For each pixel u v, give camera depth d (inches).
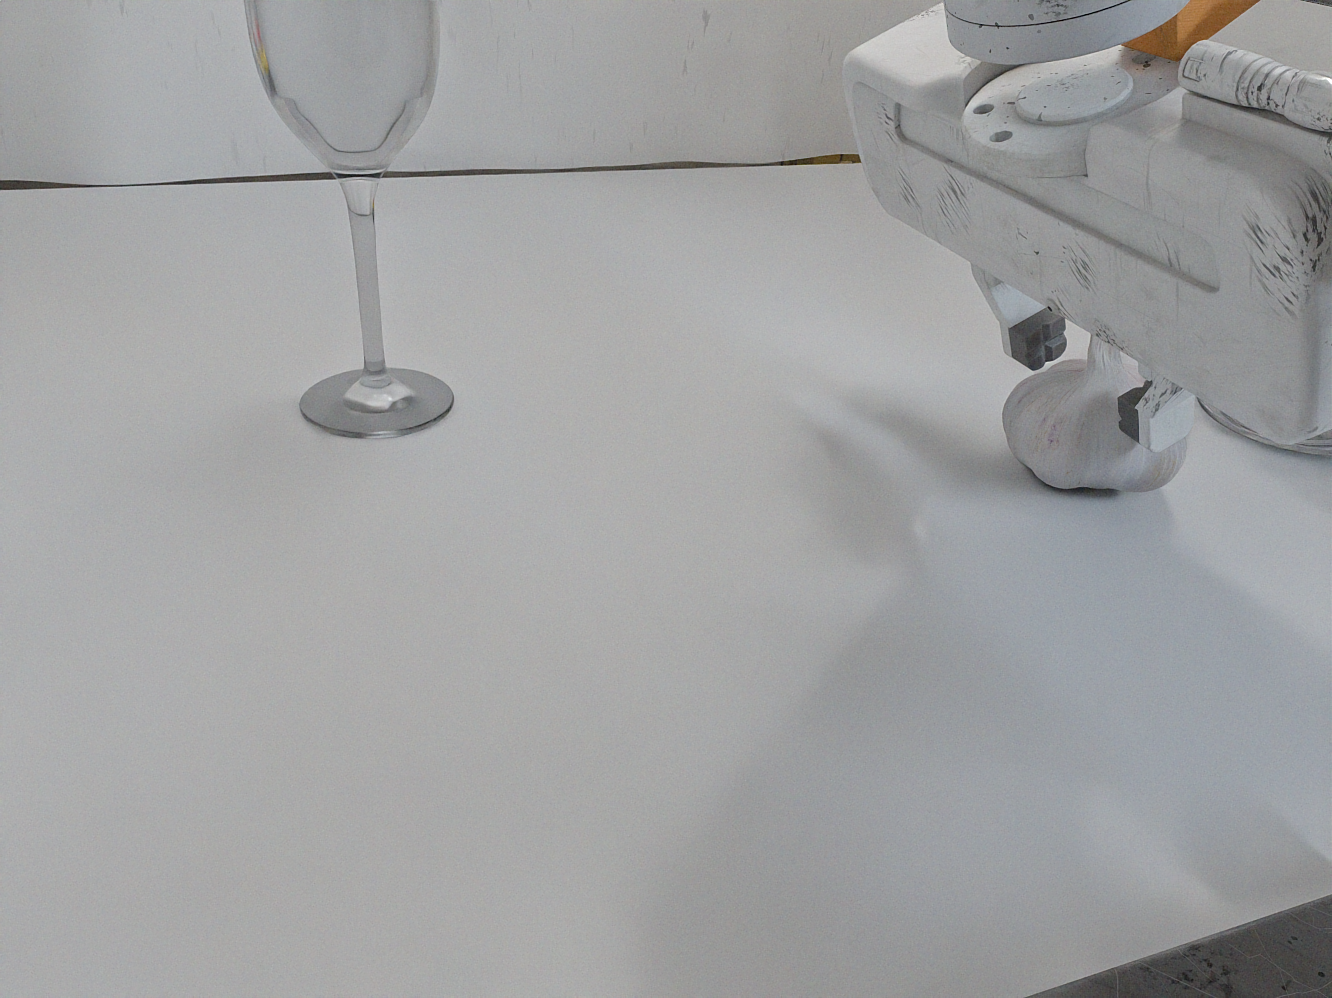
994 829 9.81
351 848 9.18
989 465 15.78
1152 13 10.27
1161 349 11.67
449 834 9.37
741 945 8.60
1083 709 11.29
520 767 10.10
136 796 9.52
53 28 22.95
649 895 8.96
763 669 11.53
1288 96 9.11
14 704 10.39
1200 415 17.72
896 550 13.68
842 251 23.94
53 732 10.11
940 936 8.79
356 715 10.55
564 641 11.72
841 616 12.42
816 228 25.30
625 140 28.81
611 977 8.29
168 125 24.71
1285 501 15.41
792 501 14.56
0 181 27.73
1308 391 10.05
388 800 9.66
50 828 9.16
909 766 10.42
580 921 8.70
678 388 17.37
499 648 11.55
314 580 12.38
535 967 8.32
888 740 10.71
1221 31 30.28
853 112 14.94
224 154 25.61
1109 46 10.38
